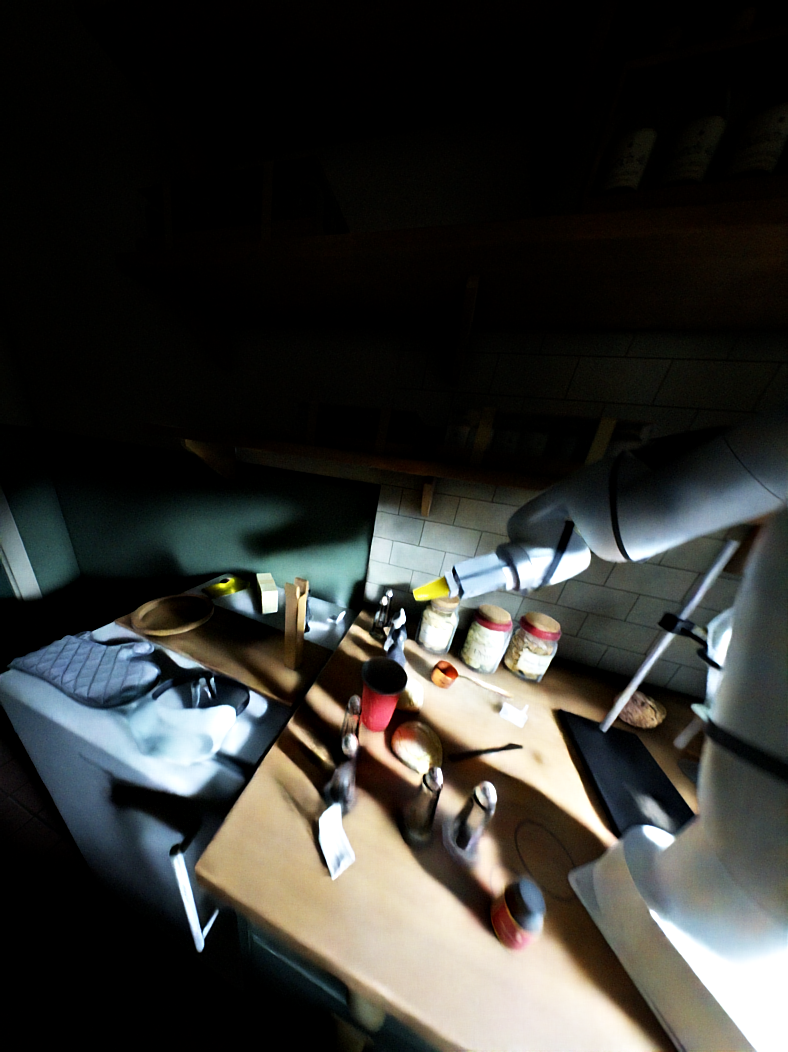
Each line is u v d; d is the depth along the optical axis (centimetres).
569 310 44.5
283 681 53.6
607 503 28.7
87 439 100.4
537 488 41.3
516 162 45.9
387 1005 22.9
